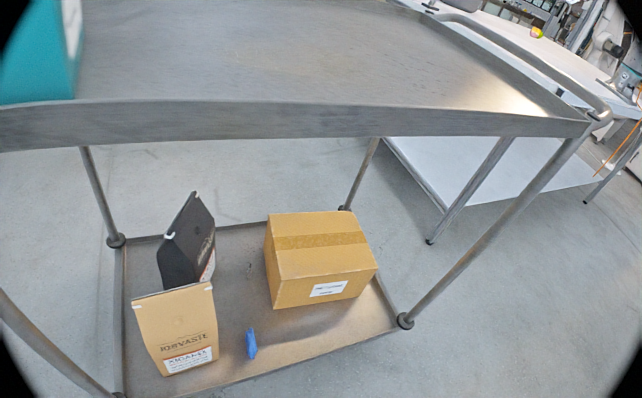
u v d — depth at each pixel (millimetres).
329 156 1717
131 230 1082
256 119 210
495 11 7156
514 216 561
